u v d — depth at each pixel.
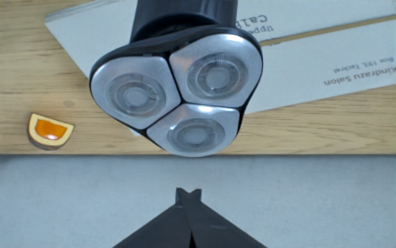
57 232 0.615
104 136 0.618
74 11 0.513
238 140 0.607
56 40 0.540
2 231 0.621
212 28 0.297
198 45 0.296
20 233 0.618
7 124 0.617
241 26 0.508
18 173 0.652
